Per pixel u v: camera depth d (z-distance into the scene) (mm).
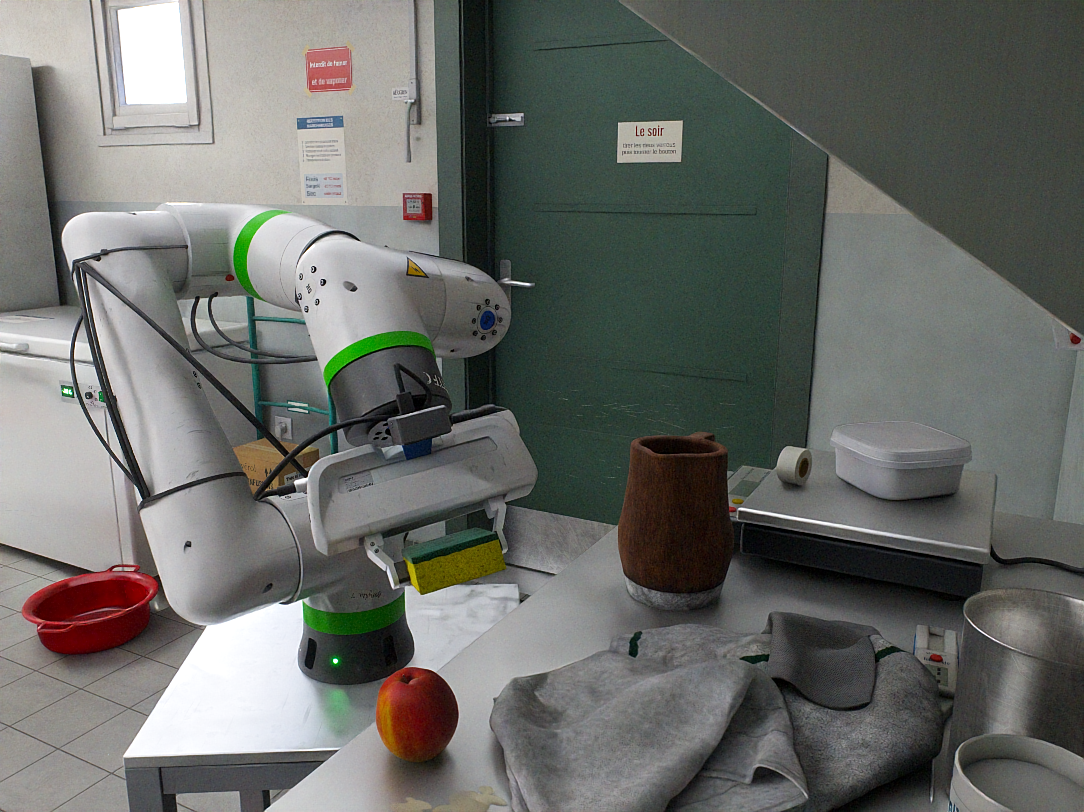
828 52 120
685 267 2719
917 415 2339
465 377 2983
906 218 2255
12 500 3222
